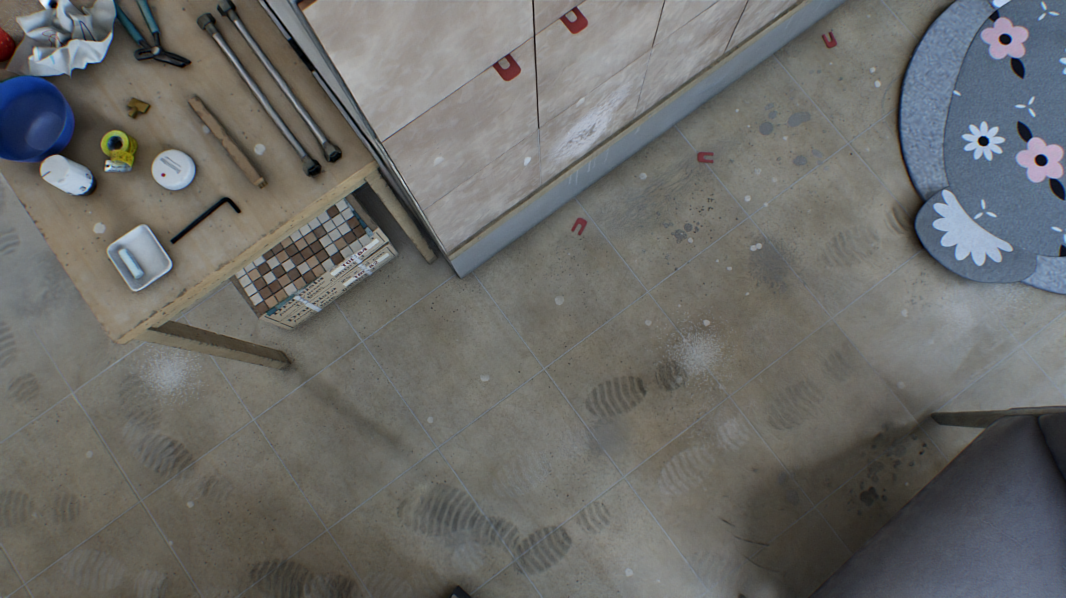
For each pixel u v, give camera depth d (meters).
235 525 1.938
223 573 1.920
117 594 1.917
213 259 1.245
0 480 1.966
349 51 0.806
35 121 1.281
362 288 2.029
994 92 2.062
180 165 1.245
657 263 2.025
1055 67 2.068
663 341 1.993
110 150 1.256
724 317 2.000
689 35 1.475
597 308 2.009
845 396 1.962
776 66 2.106
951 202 2.011
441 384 1.985
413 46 0.878
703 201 2.050
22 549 1.939
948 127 2.052
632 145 1.978
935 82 2.073
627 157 2.055
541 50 1.106
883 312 1.995
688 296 2.010
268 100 1.287
